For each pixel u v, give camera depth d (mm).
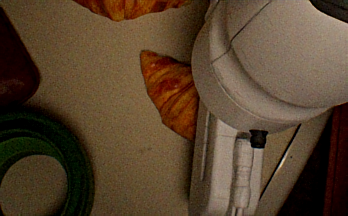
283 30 227
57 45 531
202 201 373
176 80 487
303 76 238
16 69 489
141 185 481
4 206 467
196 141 429
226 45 294
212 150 374
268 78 258
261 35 242
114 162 489
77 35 536
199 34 351
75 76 520
